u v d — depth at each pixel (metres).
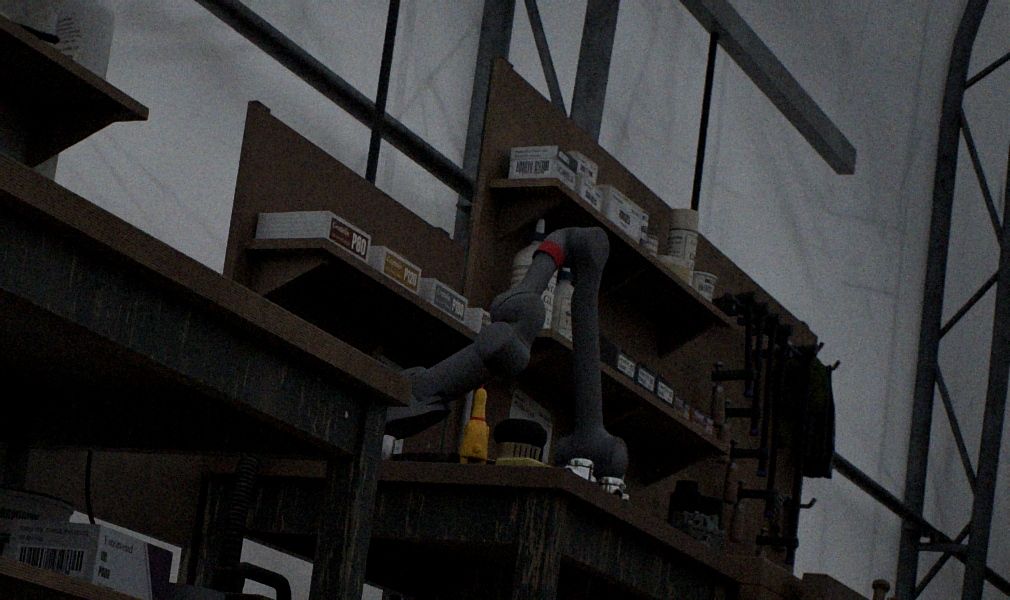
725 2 5.760
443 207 5.243
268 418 2.759
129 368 2.989
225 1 4.205
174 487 3.649
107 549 2.652
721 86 6.737
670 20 6.372
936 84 8.630
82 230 2.354
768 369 5.670
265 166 3.848
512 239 4.662
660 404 4.909
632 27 6.145
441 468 3.504
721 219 6.768
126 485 3.536
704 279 5.292
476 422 3.680
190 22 4.338
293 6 4.656
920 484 8.422
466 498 3.506
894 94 8.186
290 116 4.663
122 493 3.528
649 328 5.298
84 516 4.106
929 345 8.507
